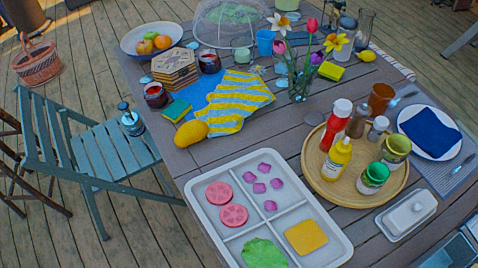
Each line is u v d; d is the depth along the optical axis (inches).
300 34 48.44
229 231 29.64
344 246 27.56
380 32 97.42
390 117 37.93
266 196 31.88
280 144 35.94
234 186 32.66
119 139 50.02
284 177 33.05
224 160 34.83
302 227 29.29
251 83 40.96
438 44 94.76
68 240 56.28
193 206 30.39
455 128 35.76
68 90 83.64
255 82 40.77
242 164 33.66
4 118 43.77
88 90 83.07
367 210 30.61
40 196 50.74
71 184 64.64
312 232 28.86
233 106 37.33
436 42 95.46
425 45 93.91
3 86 87.83
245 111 37.00
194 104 39.69
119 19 106.51
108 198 62.70
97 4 117.10
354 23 38.36
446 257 26.31
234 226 29.34
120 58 46.59
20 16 95.09
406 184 32.18
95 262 53.72
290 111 38.87
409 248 27.62
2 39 109.63
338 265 26.25
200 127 34.86
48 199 52.98
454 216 29.25
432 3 113.20
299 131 36.99
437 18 106.75
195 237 57.66
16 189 63.37
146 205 61.83
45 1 128.84
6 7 89.43
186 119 38.24
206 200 31.73
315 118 37.72
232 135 36.86
